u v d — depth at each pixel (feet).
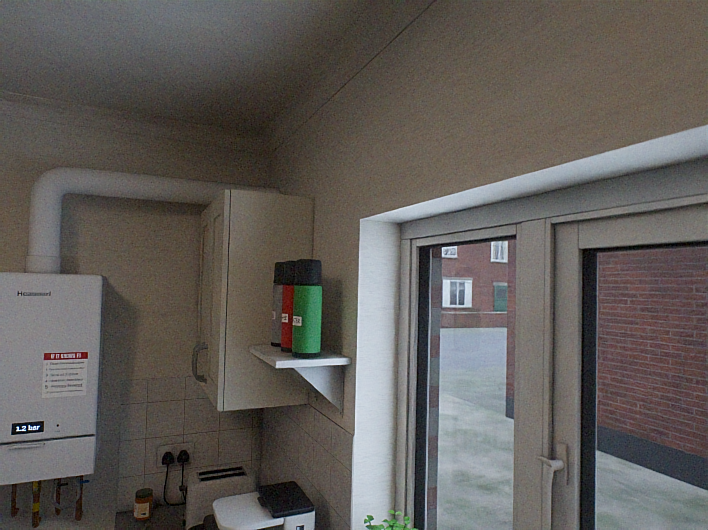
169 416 6.554
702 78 1.704
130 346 6.380
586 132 2.140
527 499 2.929
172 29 4.168
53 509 5.956
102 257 6.257
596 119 2.095
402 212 3.825
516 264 3.123
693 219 2.157
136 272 6.429
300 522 4.241
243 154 7.086
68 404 5.246
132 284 6.405
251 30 4.151
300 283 4.220
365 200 4.195
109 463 6.245
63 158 6.088
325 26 4.057
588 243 2.653
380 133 3.980
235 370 4.972
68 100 5.887
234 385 4.965
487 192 2.952
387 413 4.364
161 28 4.156
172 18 3.993
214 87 5.384
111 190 5.768
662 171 2.248
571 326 2.736
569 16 2.249
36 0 3.784
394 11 3.676
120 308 6.337
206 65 4.843
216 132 6.820
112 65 4.896
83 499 6.110
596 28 2.112
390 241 4.413
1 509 5.738
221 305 4.928
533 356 2.928
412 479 4.191
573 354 2.716
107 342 6.263
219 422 6.841
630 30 1.964
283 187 6.588
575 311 2.715
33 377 5.111
